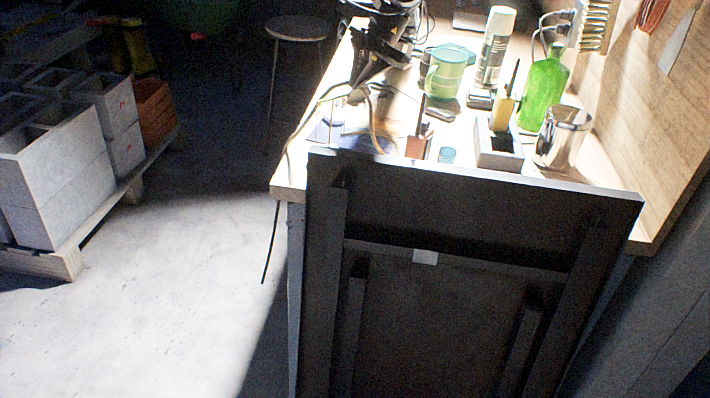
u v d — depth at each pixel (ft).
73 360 4.931
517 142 3.286
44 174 5.122
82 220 5.874
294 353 3.966
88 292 5.624
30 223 5.267
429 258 2.812
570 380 3.863
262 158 8.119
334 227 2.781
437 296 3.072
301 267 3.036
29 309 5.373
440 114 3.723
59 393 4.647
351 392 3.614
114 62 9.857
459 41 5.182
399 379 3.480
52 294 5.559
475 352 3.260
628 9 3.529
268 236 6.624
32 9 8.520
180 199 7.094
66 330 5.201
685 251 2.684
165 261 6.105
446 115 3.704
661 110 2.866
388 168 2.685
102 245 6.234
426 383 3.464
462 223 2.793
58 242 5.512
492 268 2.799
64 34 7.762
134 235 6.426
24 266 5.663
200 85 10.075
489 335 3.173
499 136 3.332
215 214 6.894
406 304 3.137
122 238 6.364
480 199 2.703
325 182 2.779
